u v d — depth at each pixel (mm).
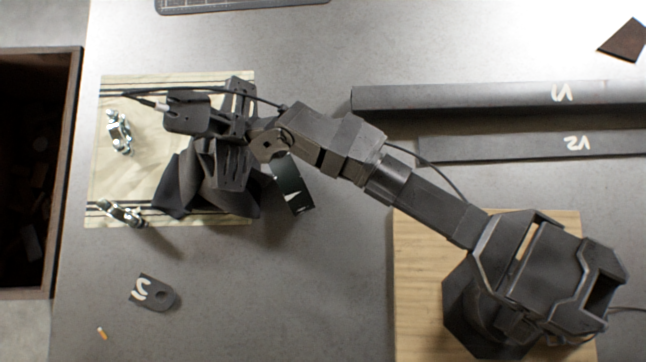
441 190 406
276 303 790
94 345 777
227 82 511
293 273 803
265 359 767
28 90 1489
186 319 786
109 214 766
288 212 831
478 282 399
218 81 899
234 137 462
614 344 764
